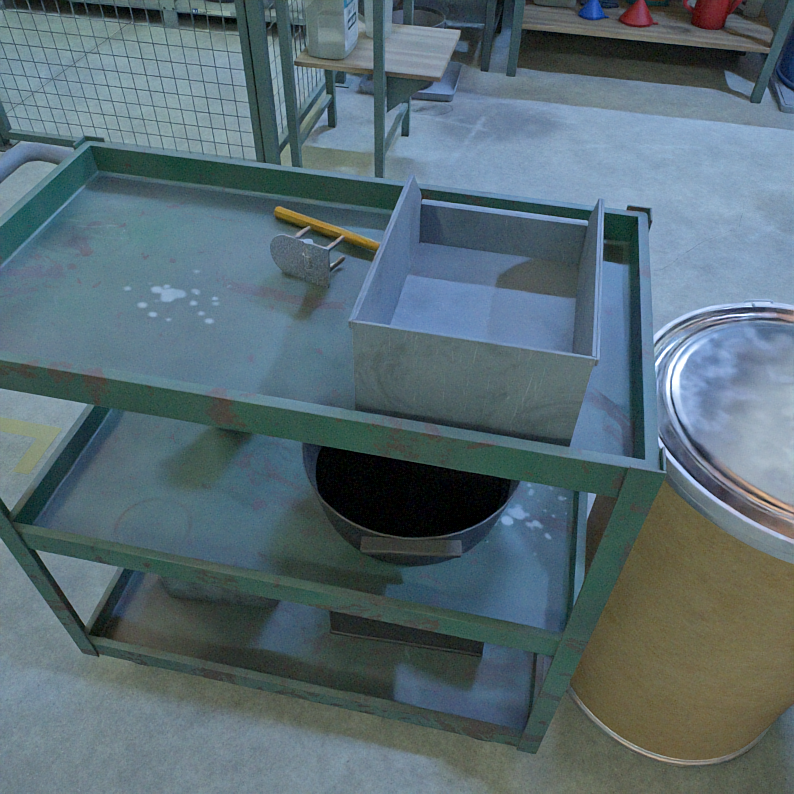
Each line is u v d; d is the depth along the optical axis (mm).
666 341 964
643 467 589
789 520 758
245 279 821
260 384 705
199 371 715
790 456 819
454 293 807
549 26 2976
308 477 907
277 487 1018
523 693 1149
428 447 629
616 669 1104
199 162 936
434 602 901
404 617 867
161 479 1023
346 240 867
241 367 721
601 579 714
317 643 1198
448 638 1158
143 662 1163
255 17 2075
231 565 930
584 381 585
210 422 667
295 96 2272
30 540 925
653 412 639
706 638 919
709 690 998
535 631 837
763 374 913
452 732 1106
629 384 718
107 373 655
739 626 873
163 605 1238
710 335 964
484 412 635
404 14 2421
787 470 805
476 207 834
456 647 1177
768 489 786
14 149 929
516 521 989
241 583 890
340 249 867
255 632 1208
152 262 839
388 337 594
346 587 912
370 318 653
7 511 929
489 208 833
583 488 626
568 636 810
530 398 611
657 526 881
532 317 781
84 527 964
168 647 1186
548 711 968
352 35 2239
